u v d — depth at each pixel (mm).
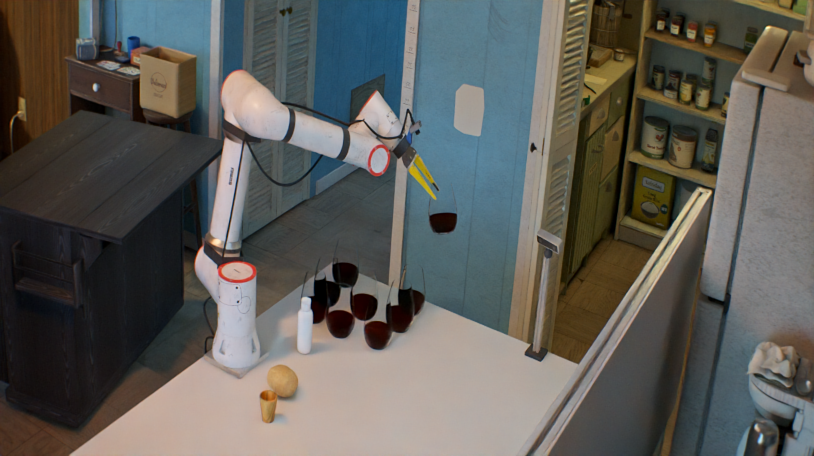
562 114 4018
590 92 5105
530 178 4256
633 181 6197
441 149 4443
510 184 4322
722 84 5818
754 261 2353
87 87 5009
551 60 3864
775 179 2280
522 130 4233
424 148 4484
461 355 3043
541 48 4087
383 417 2720
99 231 3527
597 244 5981
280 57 5430
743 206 2345
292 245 5495
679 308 2597
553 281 4338
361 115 3020
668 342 2542
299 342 2925
